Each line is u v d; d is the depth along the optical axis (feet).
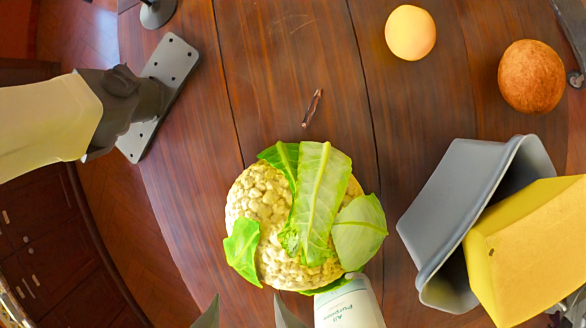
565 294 0.205
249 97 0.942
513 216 0.413
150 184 1.044
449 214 0.692
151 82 0.855
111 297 3.699
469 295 0.620
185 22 0.893
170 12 0.869
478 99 0.876
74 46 3.326
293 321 0.498
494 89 0.858
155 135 0.996
